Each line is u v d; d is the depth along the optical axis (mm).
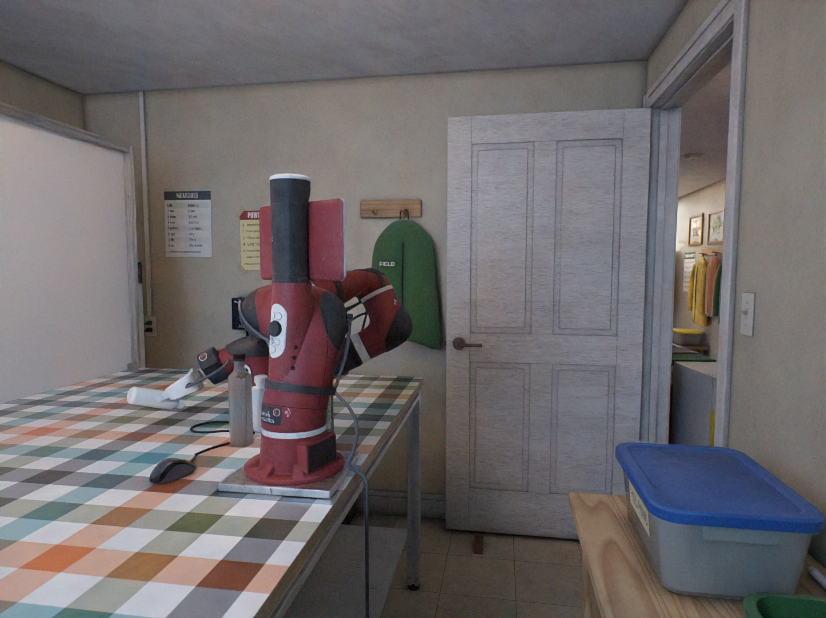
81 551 835
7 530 902
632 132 2441
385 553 2068
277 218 1079
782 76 1294
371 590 1829
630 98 2561
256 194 2916
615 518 1260
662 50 2293
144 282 3071
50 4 2004
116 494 1048
